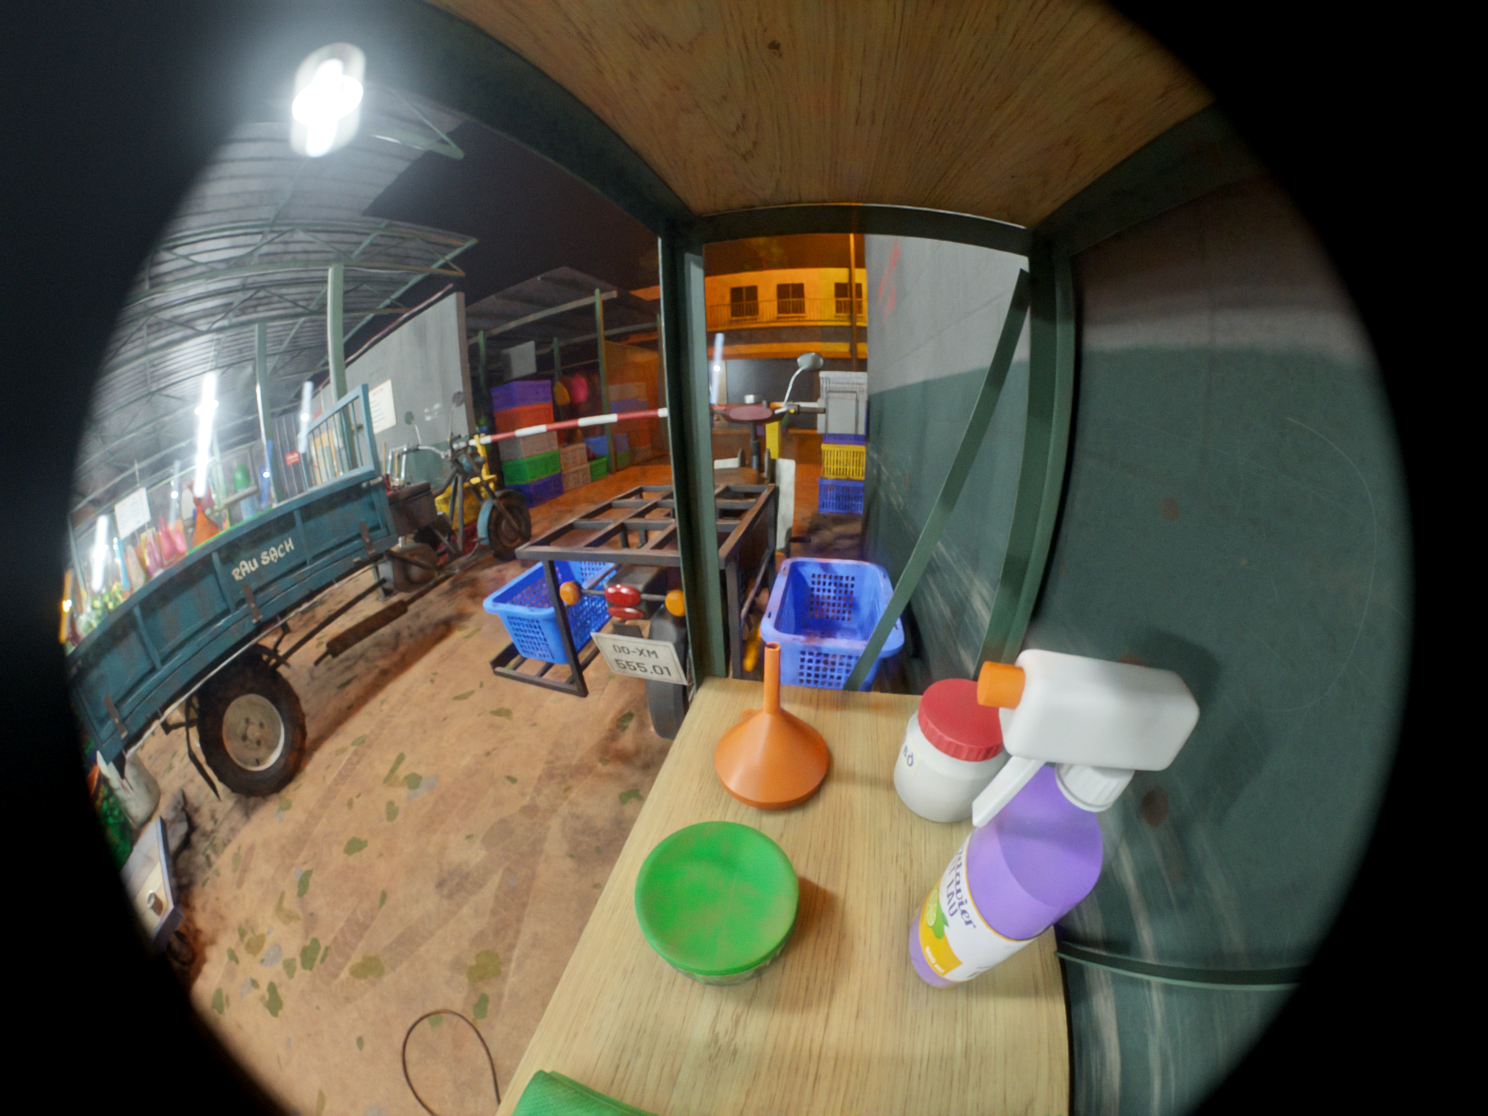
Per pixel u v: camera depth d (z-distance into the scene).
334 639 1.359
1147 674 0.095
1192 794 0.111
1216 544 0.117
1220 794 0.088
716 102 0.122
